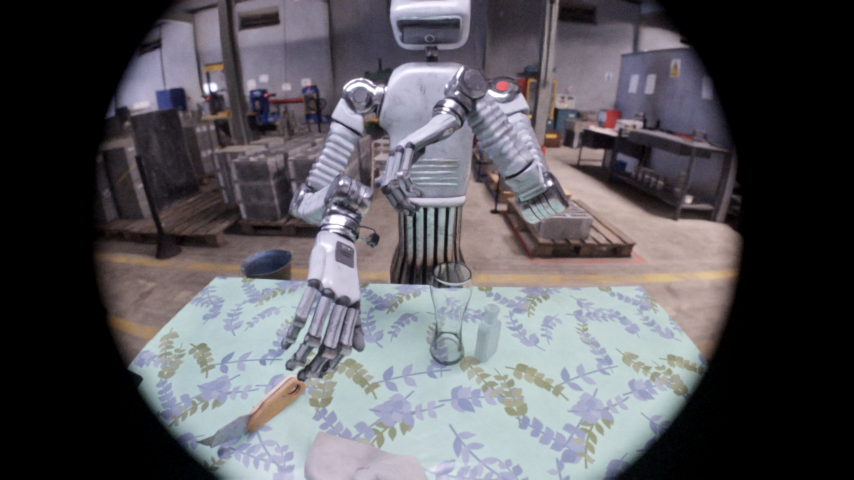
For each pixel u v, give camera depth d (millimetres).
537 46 8286
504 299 736
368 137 3881
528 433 421
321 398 483
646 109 4099
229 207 2952
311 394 489
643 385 477
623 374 507
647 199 3594
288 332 345
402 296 750
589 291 756
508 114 692
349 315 384
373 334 629
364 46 8564
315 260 393
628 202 3477
